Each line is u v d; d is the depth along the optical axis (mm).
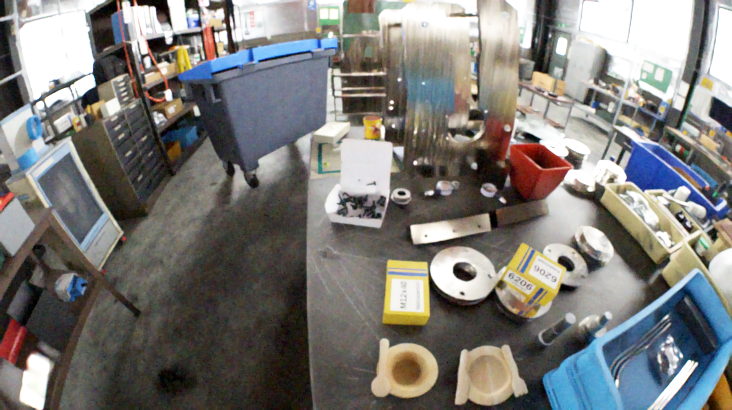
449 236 713
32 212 528
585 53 4659
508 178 983
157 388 753
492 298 560
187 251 1452
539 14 5994
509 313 517
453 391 397
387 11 855
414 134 849
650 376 233
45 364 368
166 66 1905
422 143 875
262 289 1269
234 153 1708
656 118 2976
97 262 1126
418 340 491
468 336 490
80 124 1118
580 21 4766
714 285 270
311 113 2106
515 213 762
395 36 930
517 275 510
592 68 4638
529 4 5868
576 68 5177
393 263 596
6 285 270
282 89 1728
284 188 1996
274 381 891
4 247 295
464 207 836
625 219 714
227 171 2159
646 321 333
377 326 521
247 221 1691
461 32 927
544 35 6450
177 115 2215
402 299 519
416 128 835
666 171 913
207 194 1951
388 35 925
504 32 626
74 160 951
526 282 497
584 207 829
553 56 6536
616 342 323
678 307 315
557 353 422
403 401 389
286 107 1845
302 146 2587
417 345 456
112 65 1211
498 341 471
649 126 3609
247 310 1163
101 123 1156
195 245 1498
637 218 643
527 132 1425
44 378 320
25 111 567
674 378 197
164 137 2542
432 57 680
